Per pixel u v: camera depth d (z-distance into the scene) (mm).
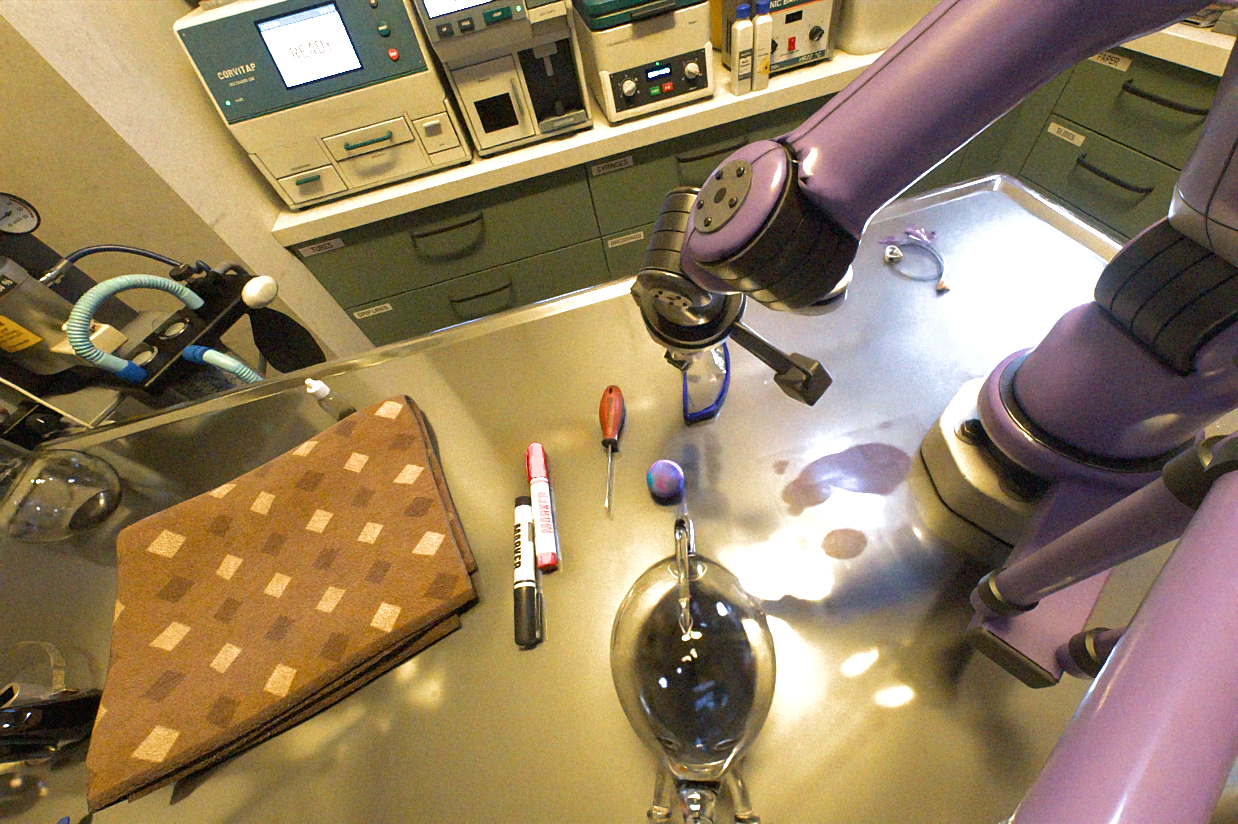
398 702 374
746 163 157
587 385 547
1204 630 89
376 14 939
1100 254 538
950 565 369
